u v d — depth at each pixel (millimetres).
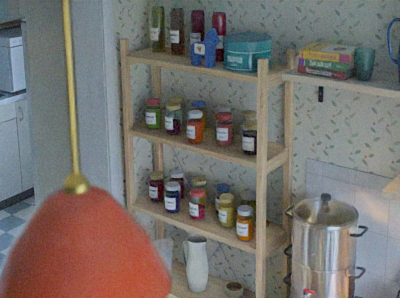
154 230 3410
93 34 2936
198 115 2785
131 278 1070
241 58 2558
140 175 3255
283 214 2821
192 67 2692
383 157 2511
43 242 1064
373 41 2442
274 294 2991
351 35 2493
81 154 3164
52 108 3452
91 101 3038
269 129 2823
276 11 2682
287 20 2658
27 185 6305
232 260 3113
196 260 3019
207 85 2994
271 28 2714
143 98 3193
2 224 5888
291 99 2685
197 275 3029
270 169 2631
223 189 2937
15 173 6165
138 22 3087
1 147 5991
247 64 2559
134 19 3062
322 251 2325
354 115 2553
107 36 2914
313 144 2698
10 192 6147
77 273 1035
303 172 2757
